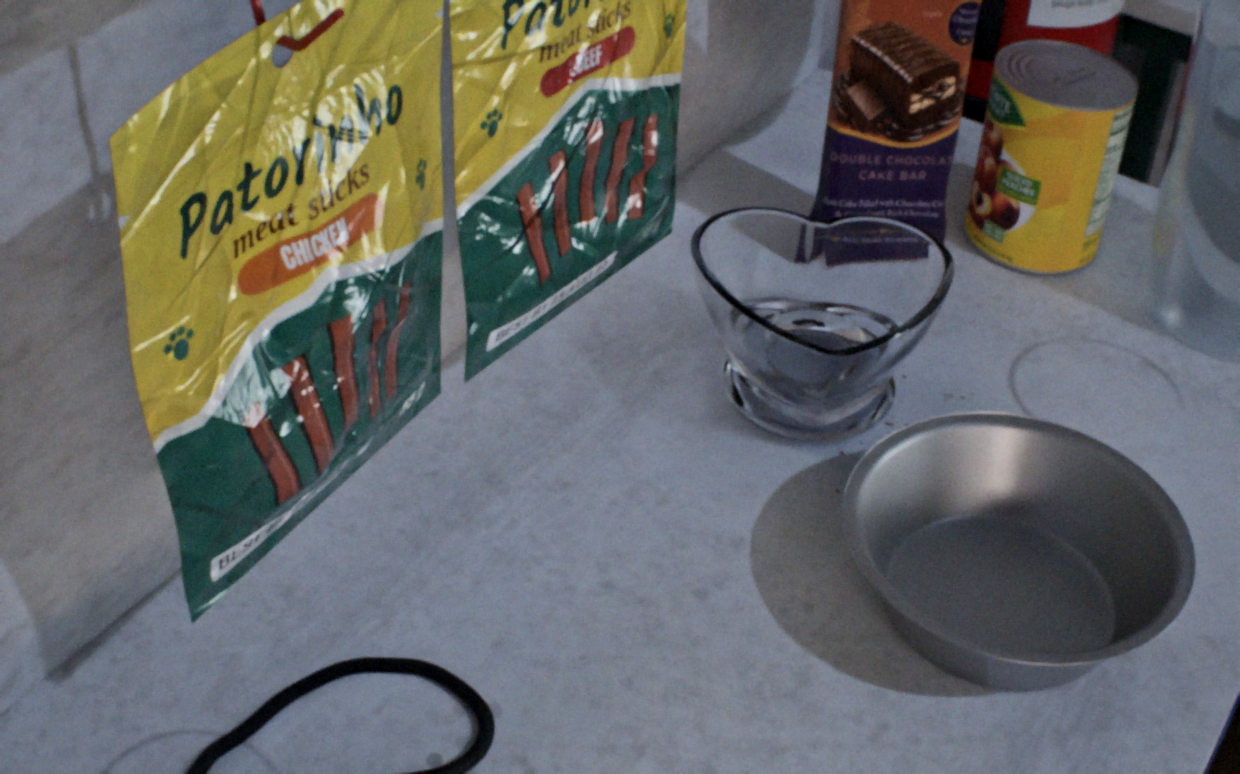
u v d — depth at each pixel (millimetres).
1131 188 901
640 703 586
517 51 528
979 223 829
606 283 797
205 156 412
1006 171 797
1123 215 877
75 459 549
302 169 450
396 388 536
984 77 1013
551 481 680
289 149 443
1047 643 614
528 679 593
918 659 609
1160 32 1157
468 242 551
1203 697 597
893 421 723
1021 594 635
